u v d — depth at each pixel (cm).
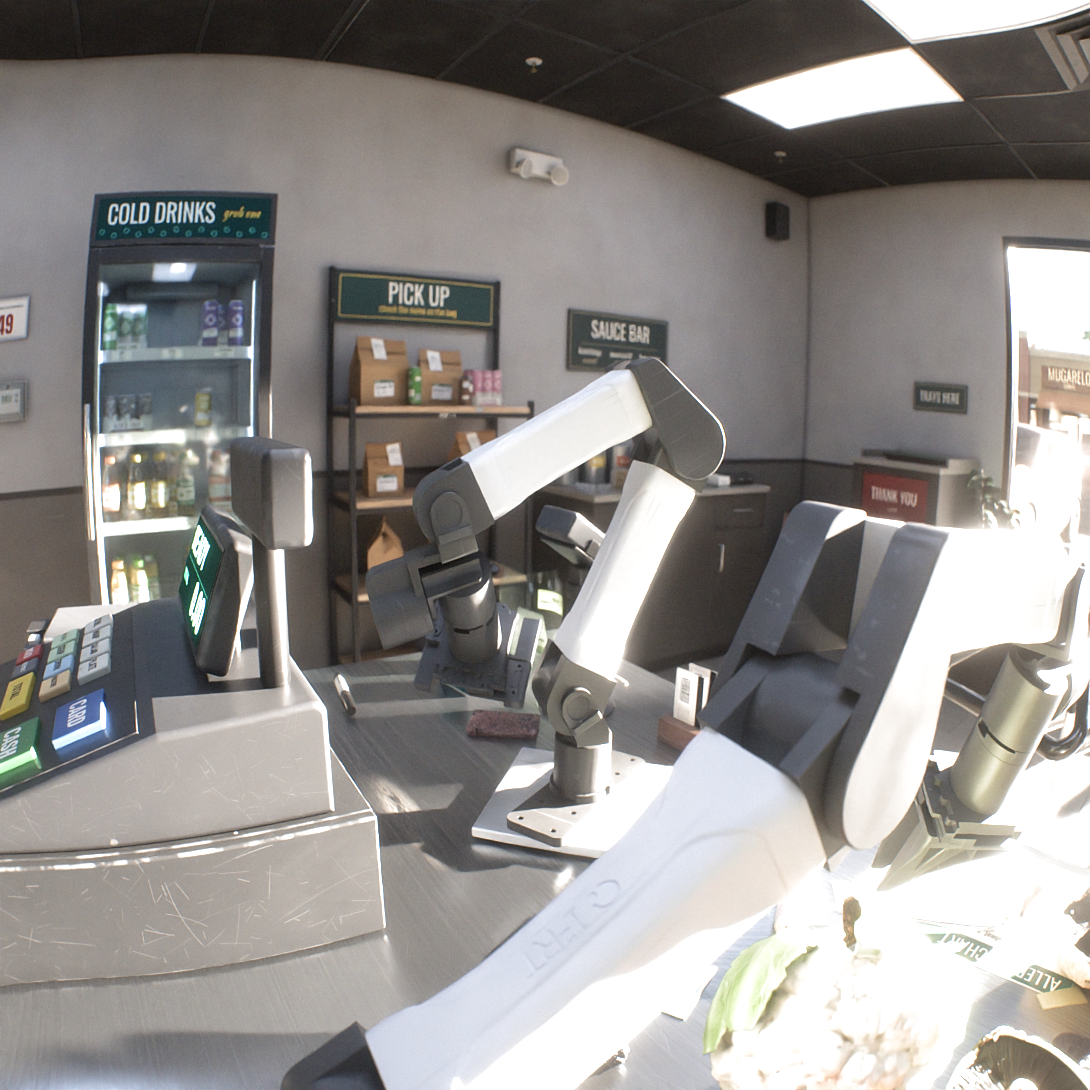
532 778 80.8
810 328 497.8
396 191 320.5
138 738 44.8
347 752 87.4
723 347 452.2
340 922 53.0
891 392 443.9
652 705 105.5
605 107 355.4
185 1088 34.0
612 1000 24.0
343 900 53.0
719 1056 33.7
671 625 382.6
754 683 30.4
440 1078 21.9
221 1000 44.0
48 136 221.3
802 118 334.2
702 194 425.6
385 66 300.9
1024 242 340.9
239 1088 35.7
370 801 76.5
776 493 501.3
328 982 48.6
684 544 379.4
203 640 53.3
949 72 235.9
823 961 32.1
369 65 298.1
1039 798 231.0
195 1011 42.0
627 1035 24.8
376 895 54.6
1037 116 240.2
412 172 323.2
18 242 224.7
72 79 220.7
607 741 72.3
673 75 306.2
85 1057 33.3
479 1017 23.7
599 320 393.8
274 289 297.1
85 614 84.8
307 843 50.7
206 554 60.6
